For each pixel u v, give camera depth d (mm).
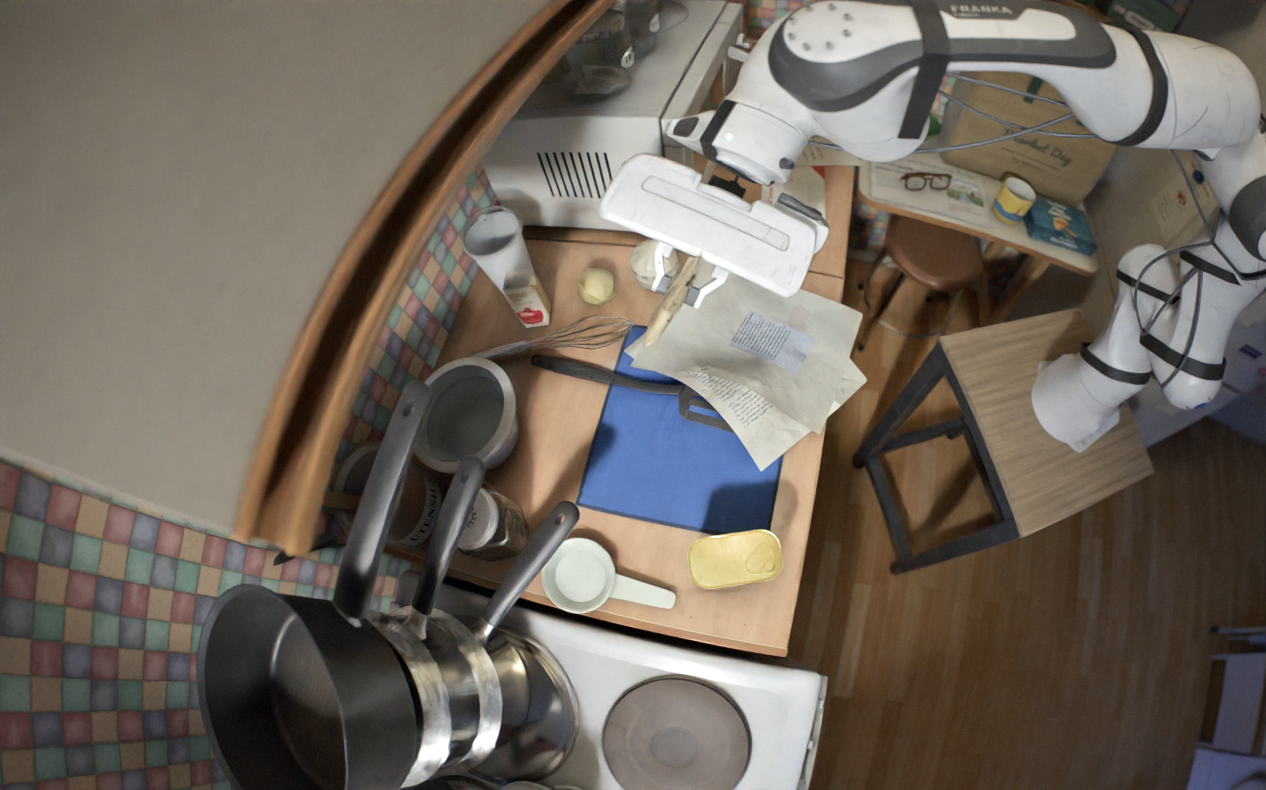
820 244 463
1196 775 1192
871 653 1464
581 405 712
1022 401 850
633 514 668
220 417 133
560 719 584
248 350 142
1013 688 1417
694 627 630
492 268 669
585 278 731
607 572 638
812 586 1522
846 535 1564
